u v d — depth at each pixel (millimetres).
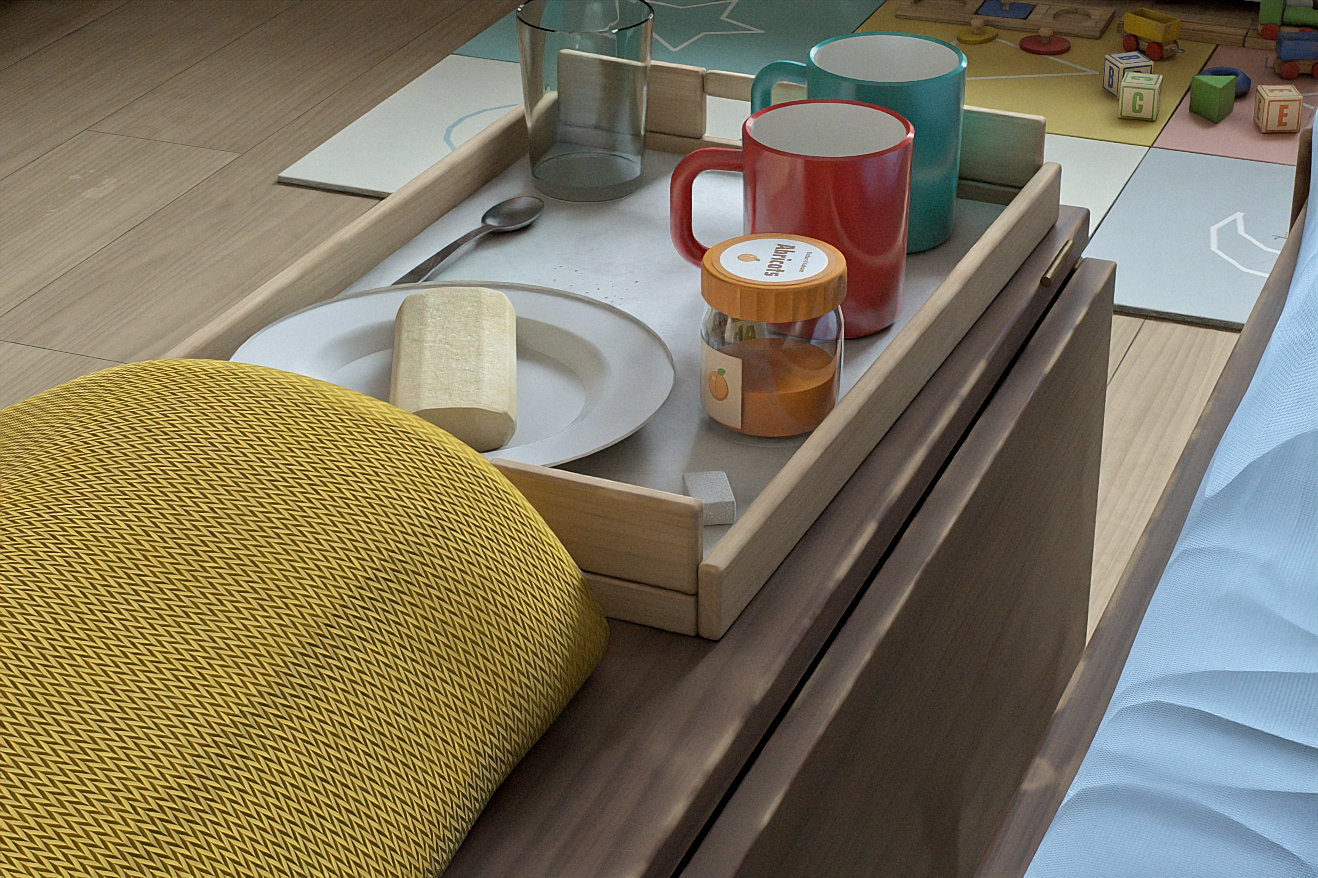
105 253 2499
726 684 993
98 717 802
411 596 902
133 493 900
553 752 953
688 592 1014
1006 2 3072
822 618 1048
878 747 1094
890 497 1123
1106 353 1420
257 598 867
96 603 845
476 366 1154
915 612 1114
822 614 1047
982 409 1454
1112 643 1056
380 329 1227
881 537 1113
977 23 3007
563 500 1020
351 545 902
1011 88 2871
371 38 3053
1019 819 950
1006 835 941
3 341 2326
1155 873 801
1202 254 2467
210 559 877
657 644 1018
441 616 907
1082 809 836
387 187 2623
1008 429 1232
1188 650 913
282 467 926
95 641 830
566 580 972
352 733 850
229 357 1210
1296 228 1434
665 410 1179
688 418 1172
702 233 1358
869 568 1103
